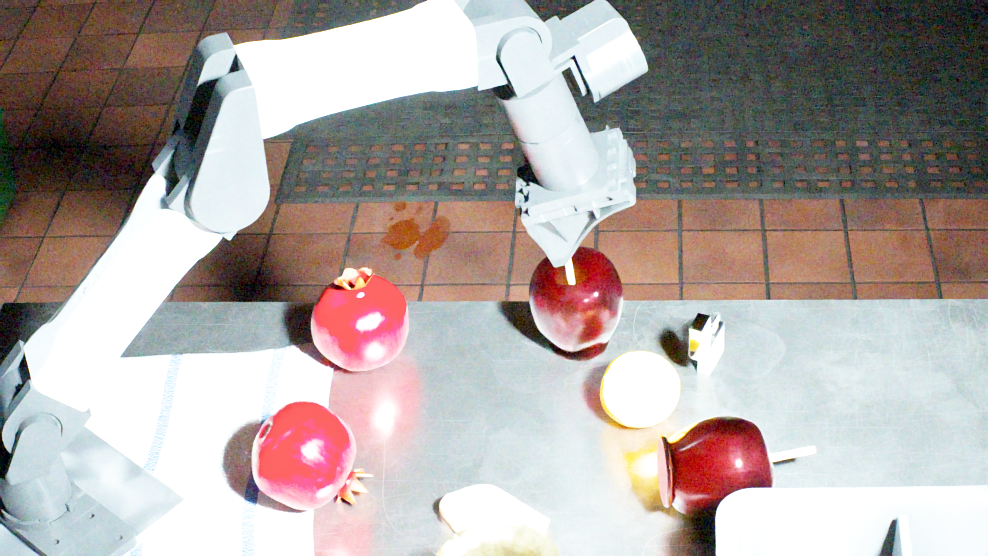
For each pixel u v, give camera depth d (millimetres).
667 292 3055
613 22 1359
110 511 1432
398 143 3490
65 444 1379
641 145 3423
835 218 3187
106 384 1591
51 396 1346
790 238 3150
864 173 3284
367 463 1485
